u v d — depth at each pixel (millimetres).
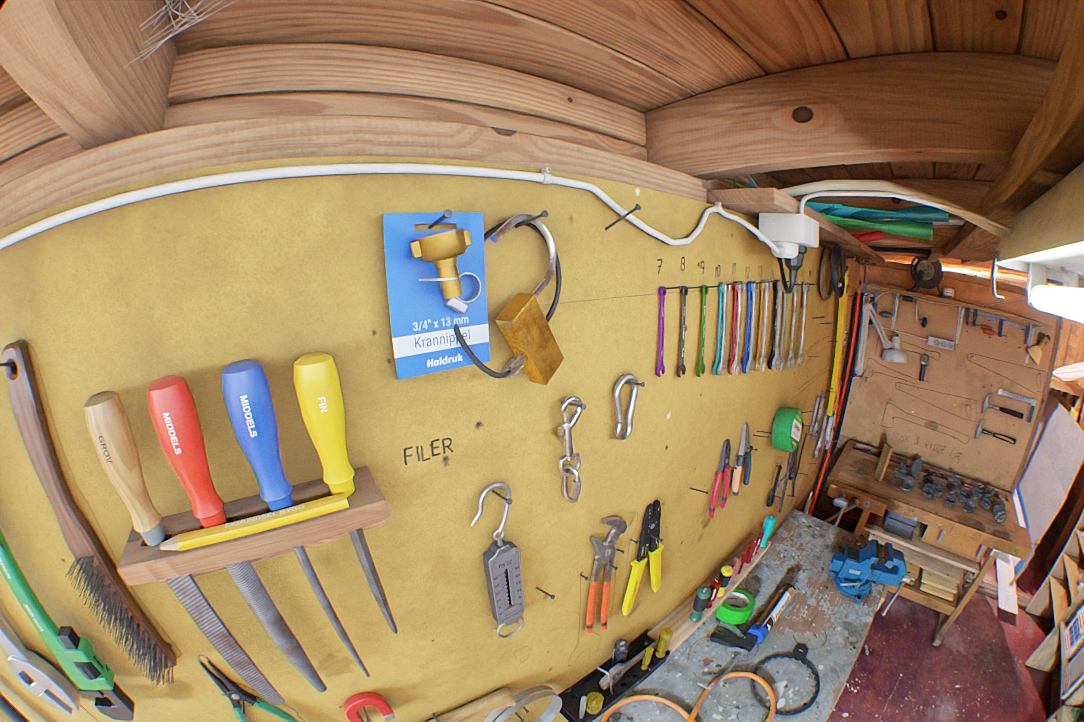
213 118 206
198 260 167
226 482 201
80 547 110
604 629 530
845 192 382
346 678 283
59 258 97
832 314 1063
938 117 202
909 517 1373
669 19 267
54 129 89
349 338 242
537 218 277
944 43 147
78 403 122
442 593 338
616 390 410
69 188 94
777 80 337
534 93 393
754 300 576
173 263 157
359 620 284
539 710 527
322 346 232
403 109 313
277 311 208
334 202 214
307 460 238
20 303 77
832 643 713
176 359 169
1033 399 1023
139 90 114
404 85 305
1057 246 81
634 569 543
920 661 1040
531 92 391
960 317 1420
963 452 1470
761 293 614
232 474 204
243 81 211
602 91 442
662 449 517
